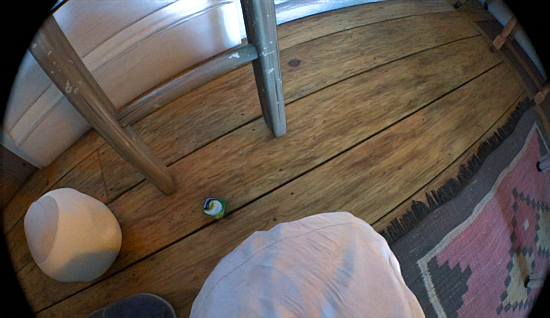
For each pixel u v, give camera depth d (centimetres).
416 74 65.4
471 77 66.8
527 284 42.0
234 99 61.9
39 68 33.8
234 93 62.5
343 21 72.0
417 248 49.8
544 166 50.8
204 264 50.0
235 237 51.8
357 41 68.9
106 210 43.7
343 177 55.7
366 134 58.9
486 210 51.7
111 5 36.2
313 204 53.9
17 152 43.4
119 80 54.3
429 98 62.8
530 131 60.2
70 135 56.2
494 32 80.0
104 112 29.0
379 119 60.2
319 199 54.2
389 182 55.3
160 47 53.8
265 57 36.9
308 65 65.3
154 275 48.9
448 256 48.8
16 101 33.6
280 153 57.4
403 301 13.7
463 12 82.1
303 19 72.0
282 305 13.0
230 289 15.0
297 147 57.8
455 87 64.8
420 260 48.9
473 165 56.1
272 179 55.6
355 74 64.8
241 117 60.3
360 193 54.5
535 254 46.3
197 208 53.7
